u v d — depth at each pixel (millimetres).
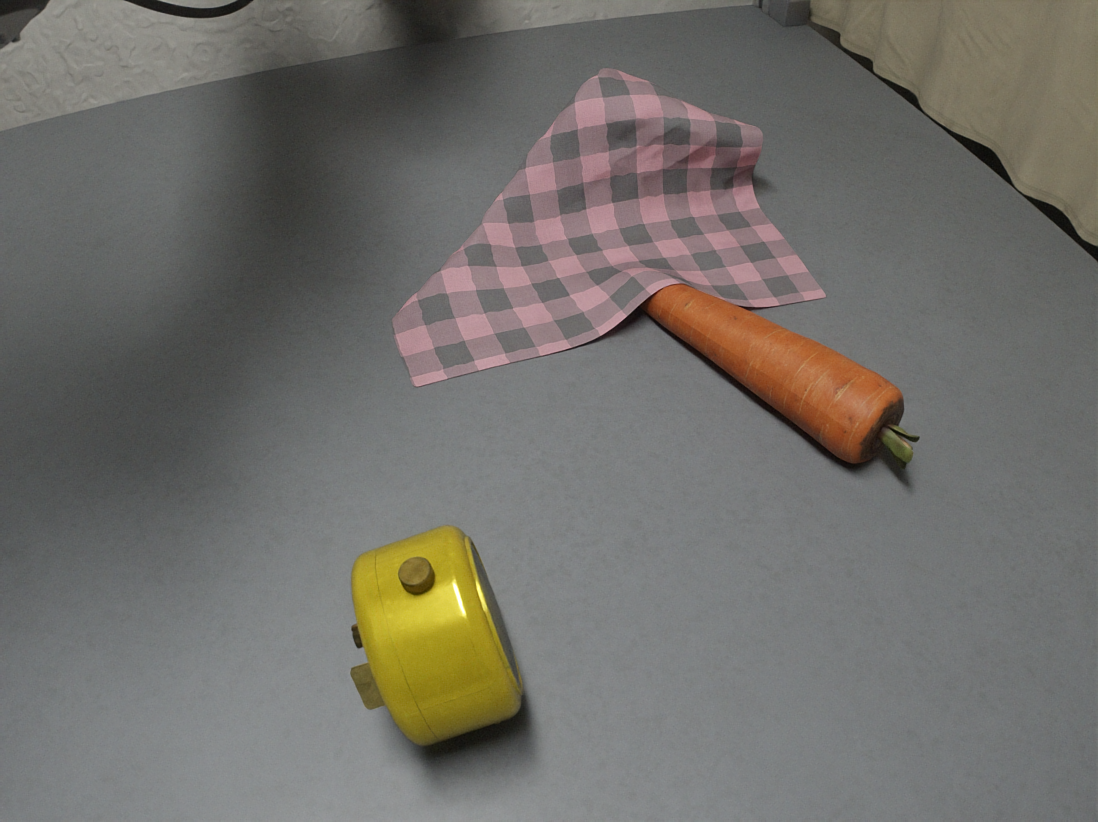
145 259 758
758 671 499
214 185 839
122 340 685
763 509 579
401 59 1025
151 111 949
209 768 453
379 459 605
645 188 780
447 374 660
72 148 898
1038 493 588
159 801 438
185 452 606
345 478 593
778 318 709
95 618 513
